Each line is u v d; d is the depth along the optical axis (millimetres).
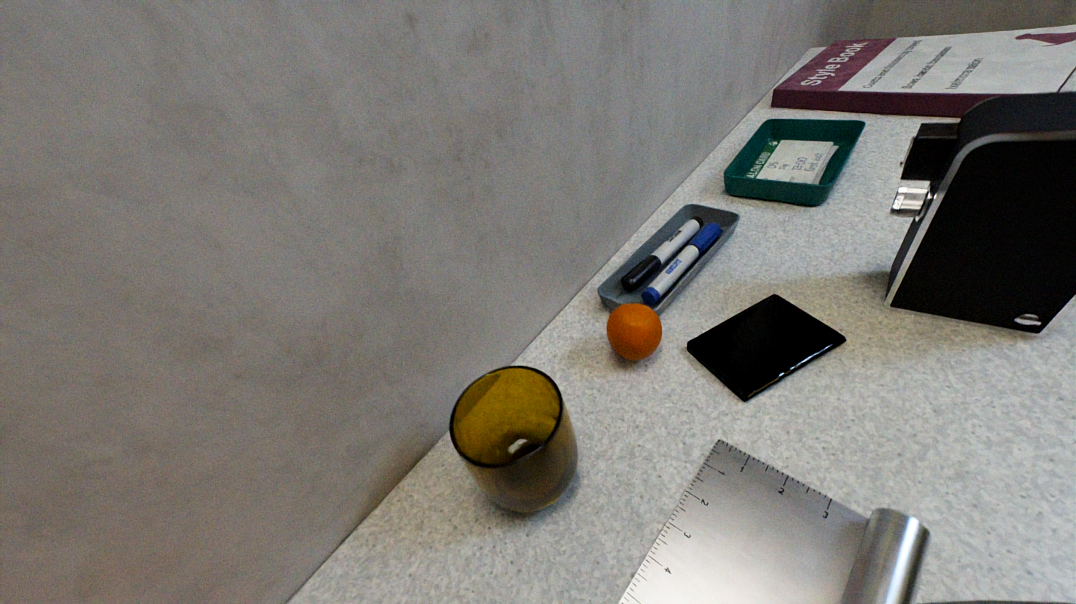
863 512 272
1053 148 263
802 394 335
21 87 157
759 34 647
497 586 283
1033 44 603
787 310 387
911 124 580
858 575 234
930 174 322
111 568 222
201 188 199
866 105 621
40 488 193
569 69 358
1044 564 242
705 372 367
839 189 513
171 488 229
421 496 340
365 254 269
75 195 172
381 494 346
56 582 209
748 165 586
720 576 261
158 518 230
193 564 251
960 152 283
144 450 215
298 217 233
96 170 174
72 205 173
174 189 192
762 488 291
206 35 185
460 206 315
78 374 189
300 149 224
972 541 253
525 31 311
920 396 317
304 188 231
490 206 338
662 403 354
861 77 651
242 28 193
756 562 263
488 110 307
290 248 235
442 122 282
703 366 372
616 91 418
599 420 355
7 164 160
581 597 269
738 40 597
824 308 391
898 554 233
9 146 159
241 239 216
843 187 514
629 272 457
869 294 392
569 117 377
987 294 329
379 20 234
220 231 209
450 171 298
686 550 274
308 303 252
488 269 358
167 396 214
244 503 262
